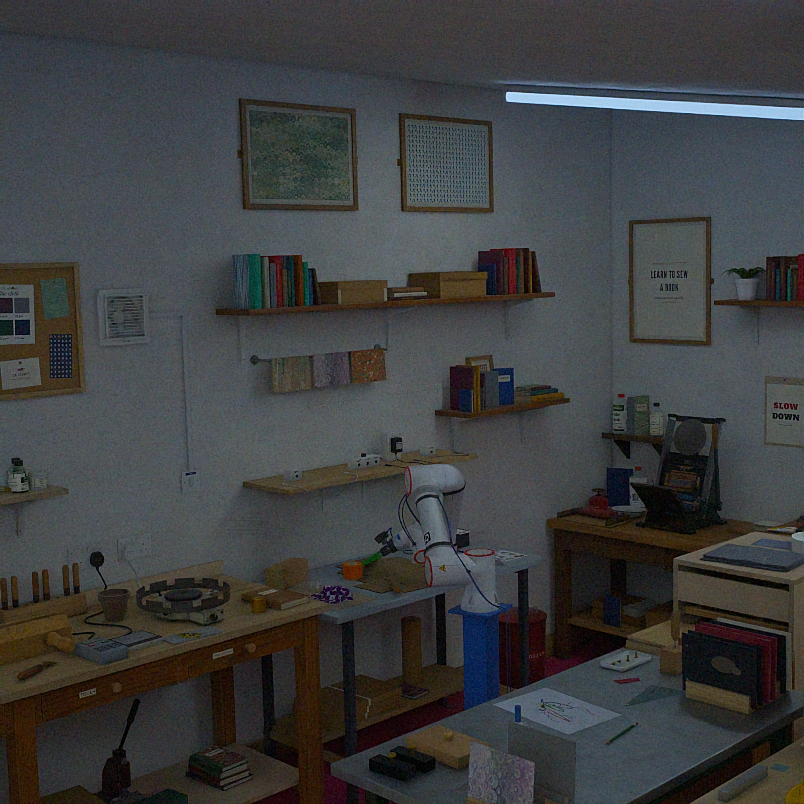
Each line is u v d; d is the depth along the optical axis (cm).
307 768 460.3
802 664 390.1
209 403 497.5
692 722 332.2
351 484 554.9
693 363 649.5
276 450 523.4
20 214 435.3
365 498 561.0
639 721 333.8
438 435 592.6
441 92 578.8
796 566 397.3
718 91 433.8
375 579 519.6
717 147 626.8
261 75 505.0
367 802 313.8
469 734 327.7
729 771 375.0
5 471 437.7
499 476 626.1
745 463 633.3
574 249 656.8
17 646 397.5
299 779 464.5
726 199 626.1
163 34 367.7
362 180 547.6
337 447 547.6
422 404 583.5
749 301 598.1
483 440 615.7
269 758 485.6
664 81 396.0
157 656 405.1
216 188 493.1
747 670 337.4
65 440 453.5
